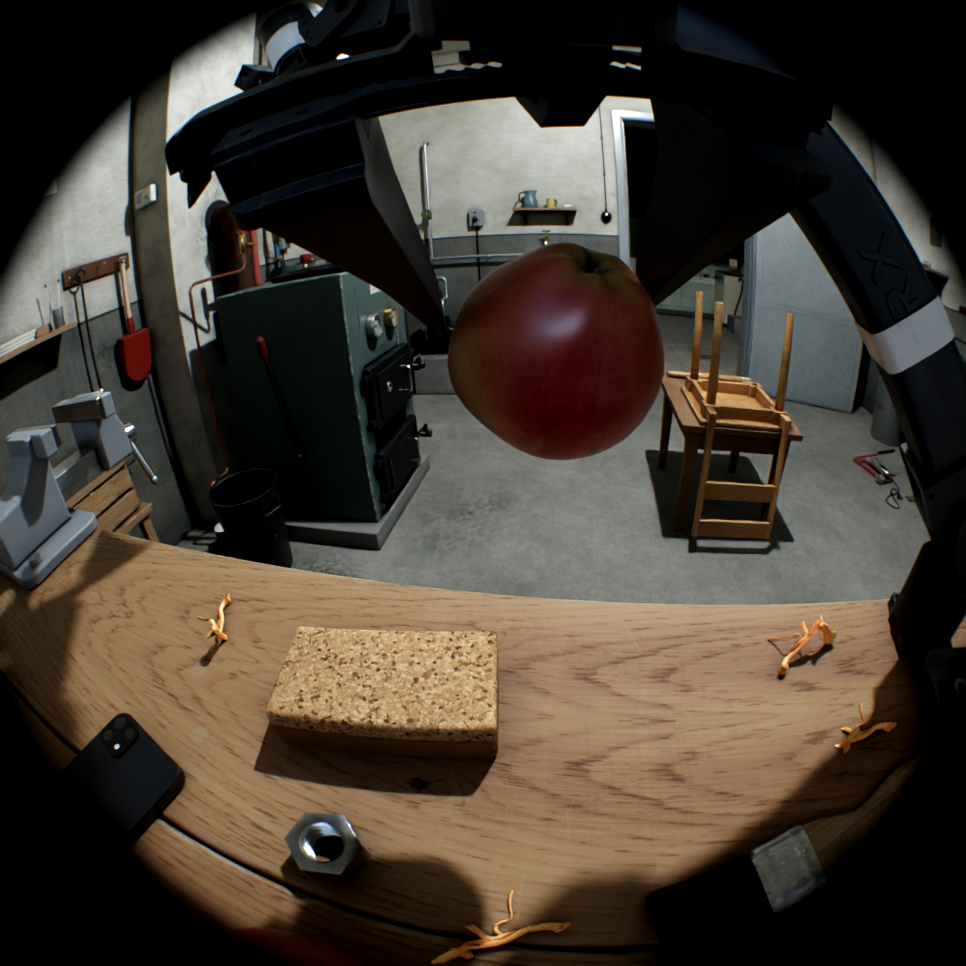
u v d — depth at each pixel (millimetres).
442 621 283
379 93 65
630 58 77
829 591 1378
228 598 294
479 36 53
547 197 2928
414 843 159
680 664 237
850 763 151
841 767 152
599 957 103
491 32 51
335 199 74
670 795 168
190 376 1641
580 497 2071
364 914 138
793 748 172
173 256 1394
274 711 190
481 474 2301
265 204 71
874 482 1995
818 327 2721
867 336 169
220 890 121
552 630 271
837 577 1432
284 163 68
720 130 80
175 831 143
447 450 2553
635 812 164
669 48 64
